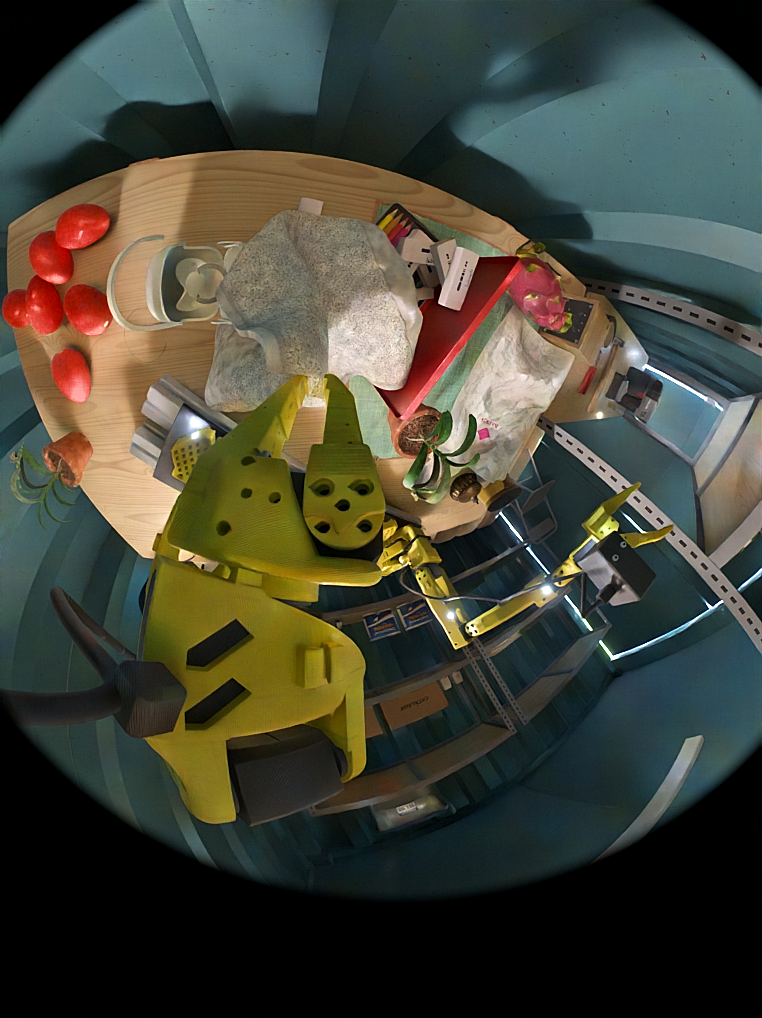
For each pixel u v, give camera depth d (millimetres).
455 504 544
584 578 136
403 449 292
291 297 121
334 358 230
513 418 364
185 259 116
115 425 163
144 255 105
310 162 125
